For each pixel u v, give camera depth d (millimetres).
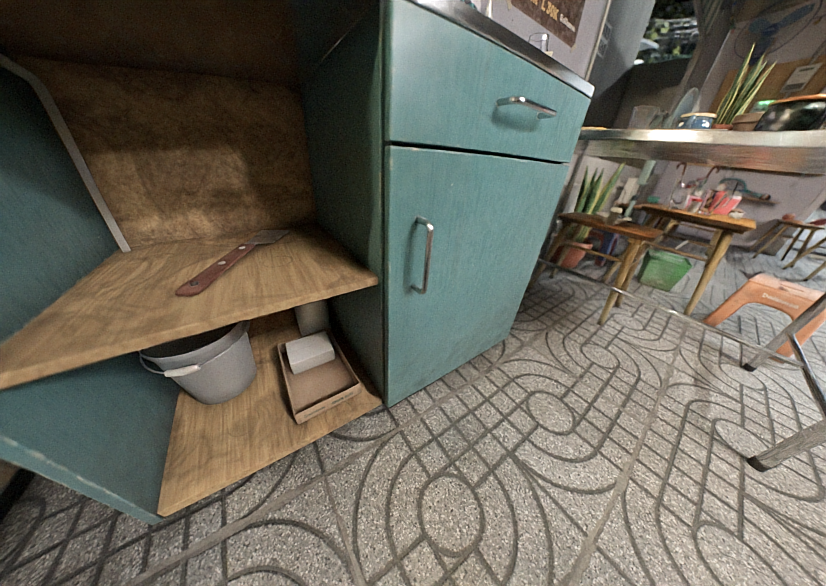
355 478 468
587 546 376
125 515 370
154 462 367
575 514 419
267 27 254
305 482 454
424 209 331
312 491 442
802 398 647
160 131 403
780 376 730
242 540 366
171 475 377
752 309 1163
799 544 365
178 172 446
